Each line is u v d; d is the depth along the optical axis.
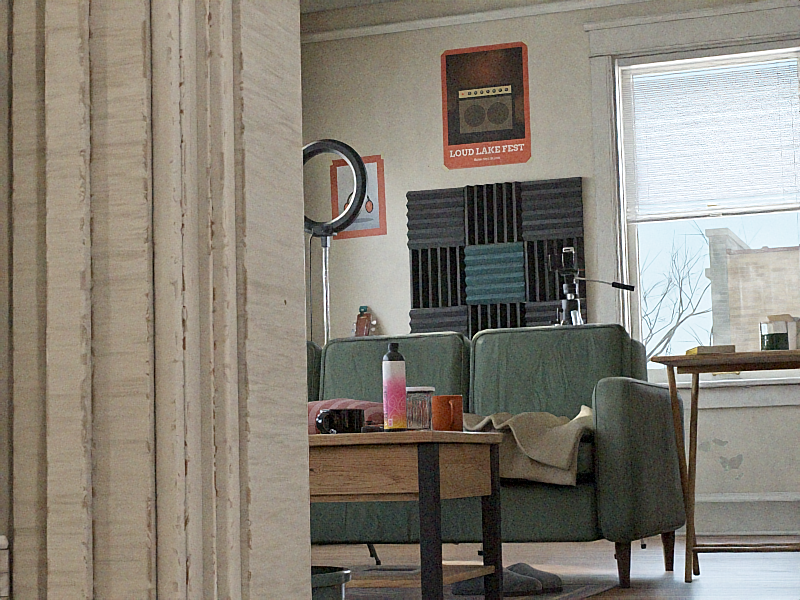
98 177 1.249
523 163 8.010
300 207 1.390
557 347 5.213
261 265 1.305
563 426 4.709
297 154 1.390
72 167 1.244
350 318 8.250
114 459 1.222
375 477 3.711
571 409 5.143
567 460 4.497
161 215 1.235
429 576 3.638
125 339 1.228
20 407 1.254
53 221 1.245
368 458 3.721
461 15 8.160
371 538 4.768
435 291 8.076
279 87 1.362
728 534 7.492
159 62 1.248
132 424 1.220
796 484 7.426
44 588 1.233
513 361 5.243
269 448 1.299
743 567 5.287
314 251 8.351
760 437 7.500
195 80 1.280
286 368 1.341
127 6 1.254
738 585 4.548
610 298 7.780
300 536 1.347
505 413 4.752
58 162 1.248
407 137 8.233
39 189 1.266
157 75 1.247
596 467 4.567
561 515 4.581
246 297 1.275
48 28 1.262
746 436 7.522
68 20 1.257
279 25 1.370
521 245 7.929
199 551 1.237
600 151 7.862
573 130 7.938
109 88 1.253
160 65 1.247
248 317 1.276
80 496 1.215
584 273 7.839
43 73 1.274
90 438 1.226
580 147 7.919
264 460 1.288
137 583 1.206
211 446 1.248
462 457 3.902
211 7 1.285
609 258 7.799
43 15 1.279
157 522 1.213
